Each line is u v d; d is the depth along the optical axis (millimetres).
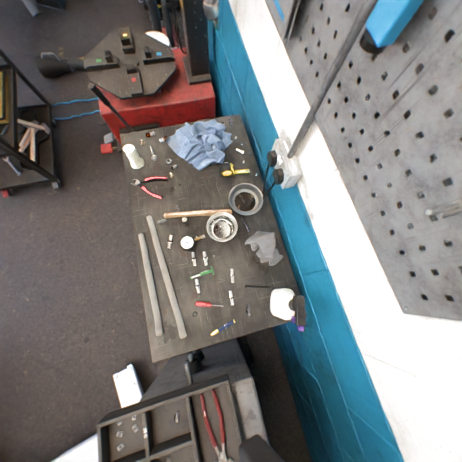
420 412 457
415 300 378
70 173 1947
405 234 366
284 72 662
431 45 277
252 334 1644
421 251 372
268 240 875
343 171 477
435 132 292
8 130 1503
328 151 543
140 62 1420
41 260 1723
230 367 997
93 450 1255
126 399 1367
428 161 308
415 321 414
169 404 776
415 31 291
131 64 1323
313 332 910
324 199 608
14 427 1428
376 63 351
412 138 321
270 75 754
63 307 1635
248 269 886
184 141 1034
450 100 271
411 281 377
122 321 1626
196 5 1175
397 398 512
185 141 1031
